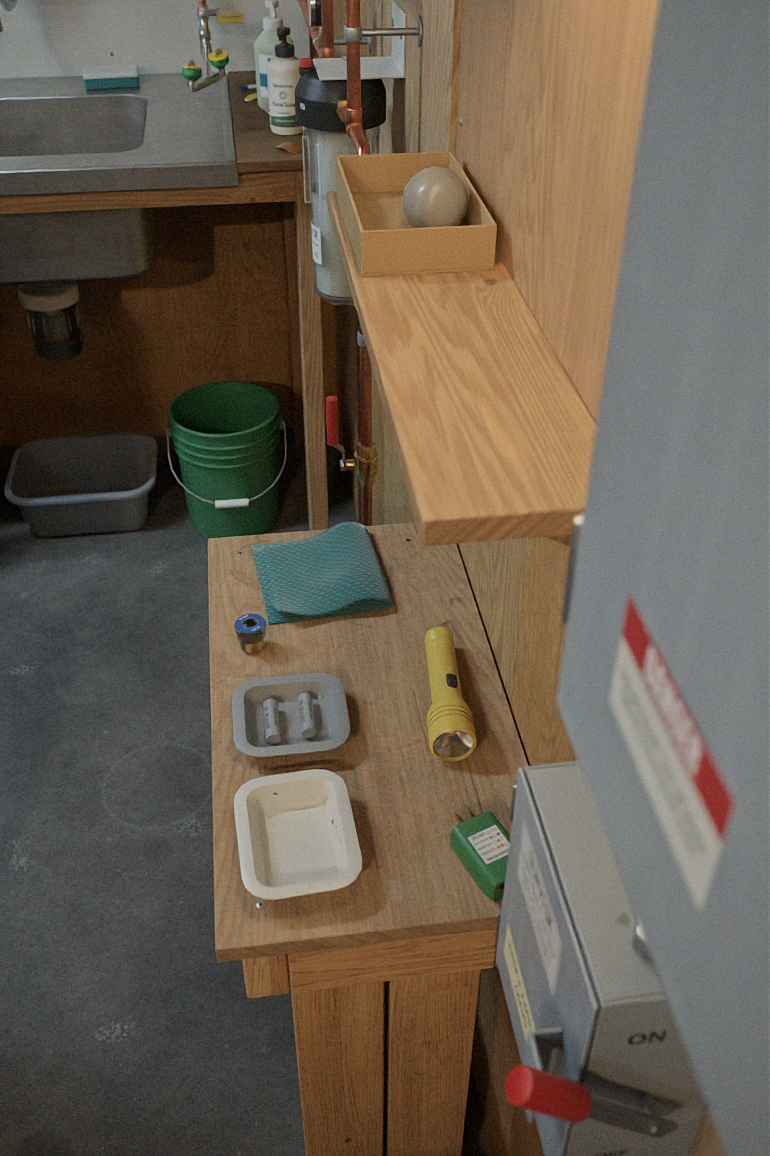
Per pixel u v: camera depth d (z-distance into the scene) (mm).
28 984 1615
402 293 855
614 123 620
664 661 334
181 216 2516
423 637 1149
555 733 911
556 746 911
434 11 1104
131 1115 1463
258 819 955
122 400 2786
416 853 928
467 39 968
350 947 910
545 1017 621
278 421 2411
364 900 891
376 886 902
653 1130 567
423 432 686
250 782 958
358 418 2344
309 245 1977
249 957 867
